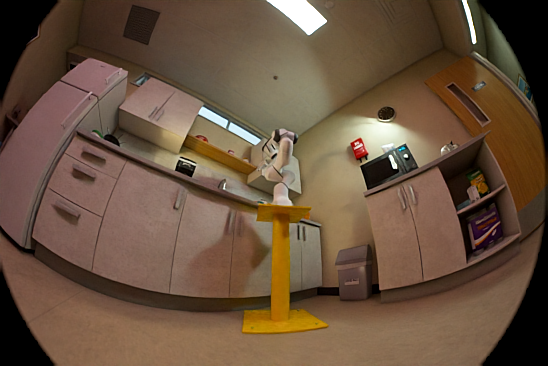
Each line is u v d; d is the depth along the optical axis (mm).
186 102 1518
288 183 1209
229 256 1003
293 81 1984
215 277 873
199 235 925
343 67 1674
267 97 2251
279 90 2133
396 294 673
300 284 1314
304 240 1589
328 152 2233
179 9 898
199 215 978
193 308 733
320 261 1647
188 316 618
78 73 392
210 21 1156
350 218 1628
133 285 525
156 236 737
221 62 1710
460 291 263
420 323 263
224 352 333
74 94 399
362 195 1603
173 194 905
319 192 2124
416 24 668
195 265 825
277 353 353
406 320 351
